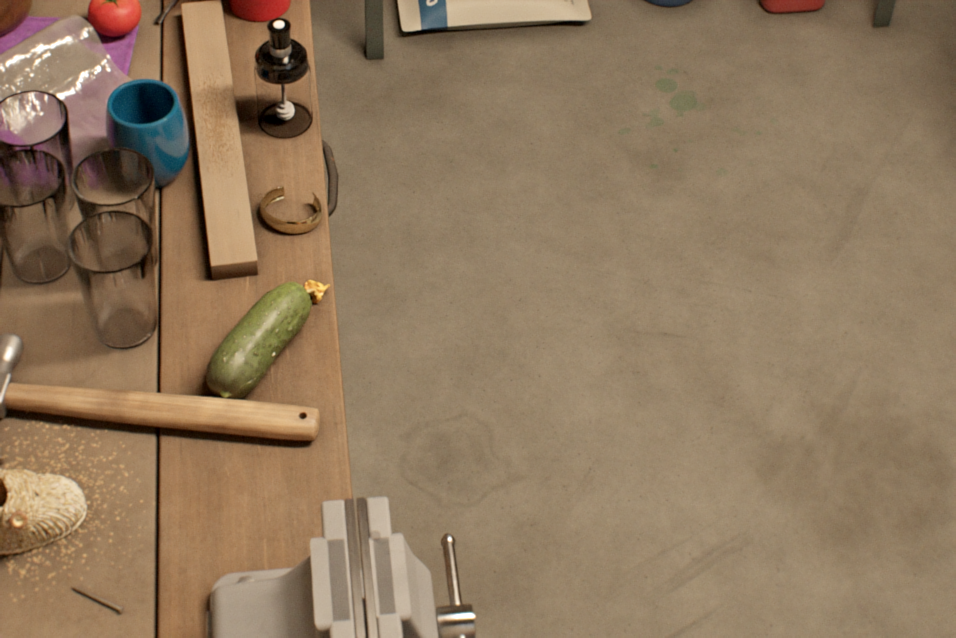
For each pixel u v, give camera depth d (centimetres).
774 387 265.9
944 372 268.1
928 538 246.6
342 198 294.5
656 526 247.9
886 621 237.1
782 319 275.7
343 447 152.6
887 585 241.1
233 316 163.3
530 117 309.1
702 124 308.0
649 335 273.2
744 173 299.2
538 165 300.4
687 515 249.2
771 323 275.0
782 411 262.6
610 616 237.4
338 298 278.4
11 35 191.6
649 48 322.7
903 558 244.2
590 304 277.7
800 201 294.4
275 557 144.5
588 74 317.4
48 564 144.0
